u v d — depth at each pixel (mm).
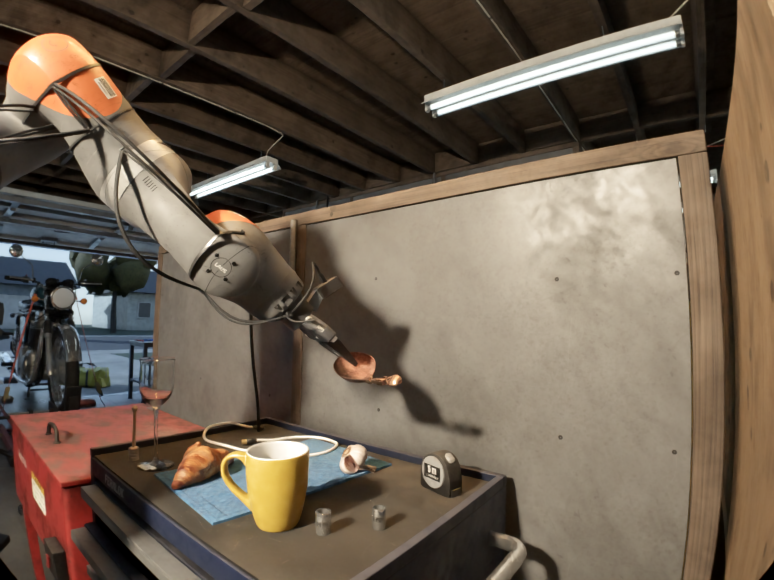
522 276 773
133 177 578
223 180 3380
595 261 696
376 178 4041
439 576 528
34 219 4199
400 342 928
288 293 668
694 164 610
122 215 607
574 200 727
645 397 627
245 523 555
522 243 779
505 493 715
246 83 2537
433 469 682
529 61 1836
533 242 766
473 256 838
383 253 983
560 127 2984
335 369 718
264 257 648
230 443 928
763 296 354
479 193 844
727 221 609
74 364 2588
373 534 538
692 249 604
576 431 686
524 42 2007
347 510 610
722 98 2369
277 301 660
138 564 705
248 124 3062
